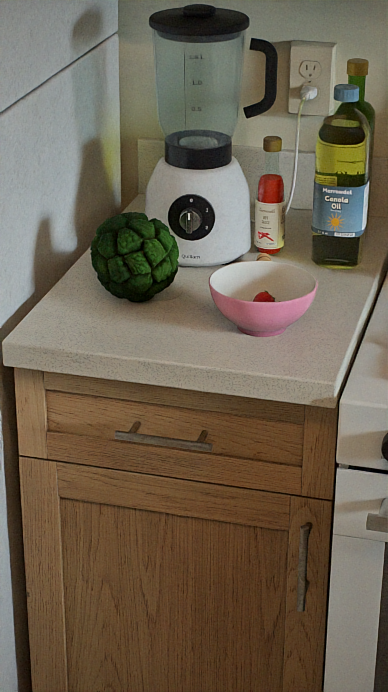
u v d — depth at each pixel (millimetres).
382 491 1780
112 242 1938
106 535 2004
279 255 2151
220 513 1928
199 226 2062
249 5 2238
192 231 2066
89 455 1945
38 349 1851
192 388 1814
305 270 1916
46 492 1992
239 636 2018
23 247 1972
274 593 1969
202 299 1994
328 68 2214
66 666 2127
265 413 1841
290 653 1997
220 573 1979
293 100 2251
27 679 2217
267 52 2012
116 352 1833
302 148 2315
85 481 1966
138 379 1830
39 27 1932
